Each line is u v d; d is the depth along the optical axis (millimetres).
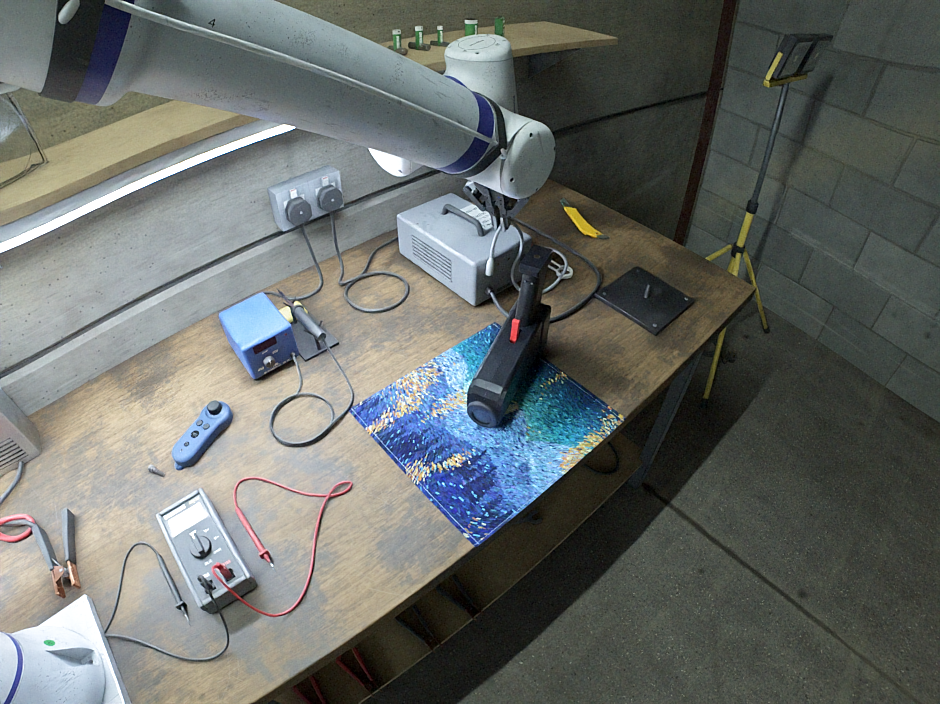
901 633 1249
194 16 266
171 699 488
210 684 508
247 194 947
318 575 635
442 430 818
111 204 756
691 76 1837
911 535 1483
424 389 880
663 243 1230
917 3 1364
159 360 923
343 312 1028
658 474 1768
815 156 1889
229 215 944
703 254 2647
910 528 1503
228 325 872
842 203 1884
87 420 804
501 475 757
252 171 928
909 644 1228
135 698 484
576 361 931
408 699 1215
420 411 845
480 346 957
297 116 382
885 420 1894
